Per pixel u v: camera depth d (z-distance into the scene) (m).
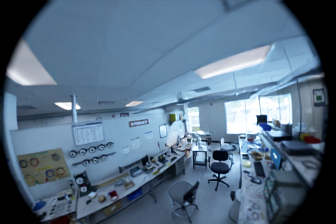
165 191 1.730
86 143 1.210
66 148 0.949
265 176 0.734
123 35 0.478
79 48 0.441
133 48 0.643
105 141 1.476
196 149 2.479
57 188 0.676
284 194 0.256
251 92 2.812
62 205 0.513
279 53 0.531
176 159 1.989
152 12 0.343
